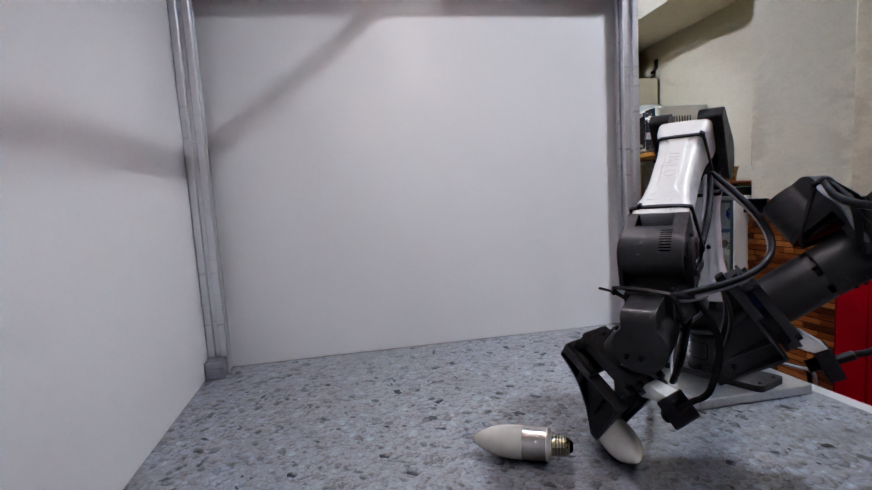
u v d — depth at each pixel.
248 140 1.100
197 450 0.747
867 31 1.695
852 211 0.496
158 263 0.845
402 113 1.154
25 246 0.492
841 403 0.768
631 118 1.223
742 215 2.212
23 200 0.495
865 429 0.686
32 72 0.528
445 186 1.188
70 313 0.562
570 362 0.659
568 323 1.281
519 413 0.804
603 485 0.594
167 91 0.969
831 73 1.788
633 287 0.566
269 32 1.086
